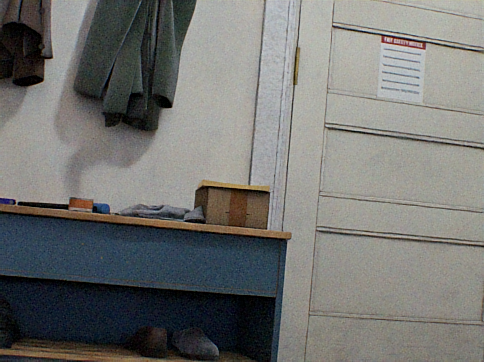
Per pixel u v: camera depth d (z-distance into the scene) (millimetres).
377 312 3189
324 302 3140
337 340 3132
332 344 3127
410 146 3258
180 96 3034
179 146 3024
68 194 2920
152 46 2884
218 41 3079
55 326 2852
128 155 2978
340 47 3210
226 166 3061
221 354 2873
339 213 3161
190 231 2633
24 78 2871
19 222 2508
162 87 2839
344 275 3165
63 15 2948
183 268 2620
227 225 2712
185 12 2991
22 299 2830
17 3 2739
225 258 2654
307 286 3115
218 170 3053
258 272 2677
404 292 3220
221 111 3068
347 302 3162
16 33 2812
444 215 3265
